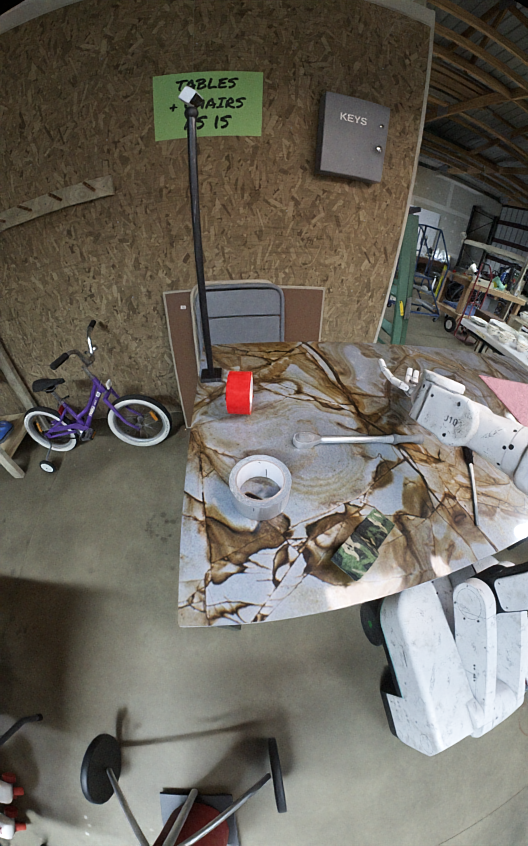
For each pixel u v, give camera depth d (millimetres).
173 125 599
